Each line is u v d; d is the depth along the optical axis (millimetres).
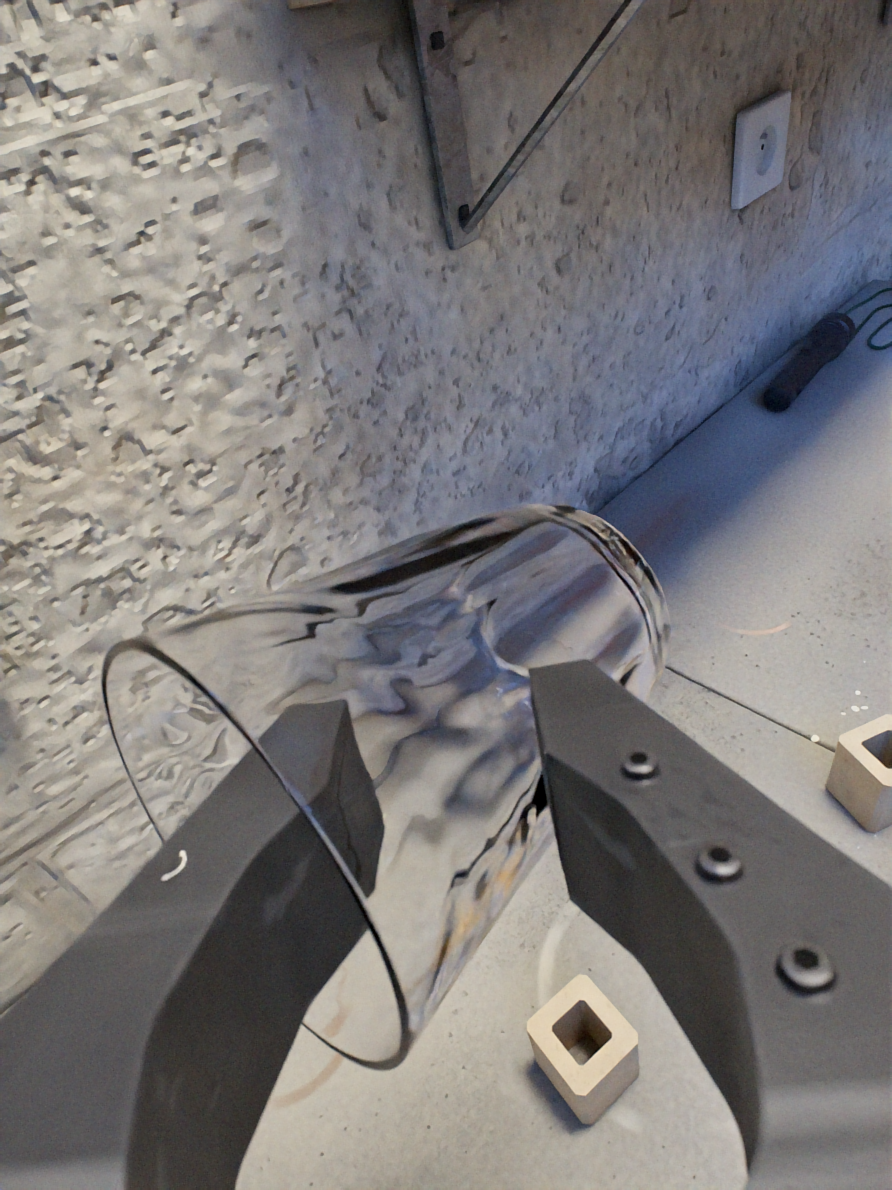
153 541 427
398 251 466
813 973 57
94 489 391
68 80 317
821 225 851
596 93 531
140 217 357
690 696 554
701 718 538
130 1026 67
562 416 652
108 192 343
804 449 753
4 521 369
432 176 463
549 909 456
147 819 501
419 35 410
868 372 837
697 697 552
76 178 333
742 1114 69
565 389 638
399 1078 403
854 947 61
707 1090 373
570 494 705
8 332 337
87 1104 61
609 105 544
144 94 338
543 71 490
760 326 844
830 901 65
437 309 506
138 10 325
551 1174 360
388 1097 397
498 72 465
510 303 553
